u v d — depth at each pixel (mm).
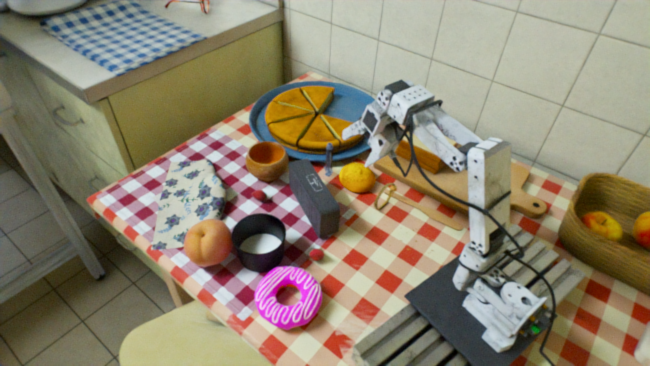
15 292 1293
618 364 601
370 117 586
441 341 583
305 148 909
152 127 1021
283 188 842
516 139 945
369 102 1063
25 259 1608
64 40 975
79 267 1588
